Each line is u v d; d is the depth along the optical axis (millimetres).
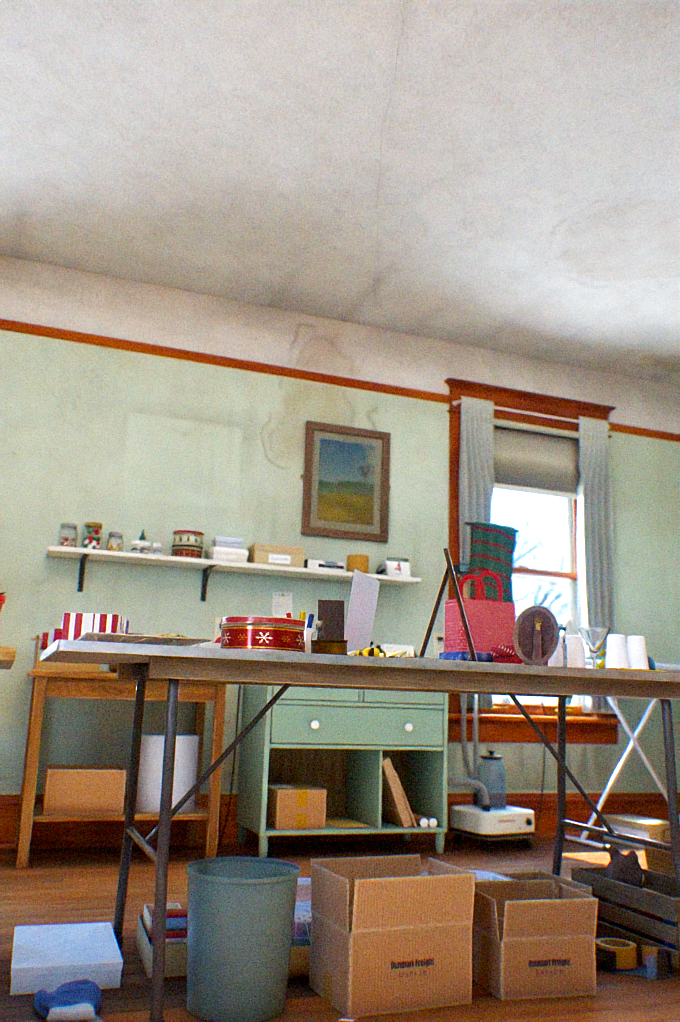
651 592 5033
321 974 1948
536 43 2652
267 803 3762
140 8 2571
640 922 2376
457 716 4403
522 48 2674
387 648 4236
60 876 3090
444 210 3567
